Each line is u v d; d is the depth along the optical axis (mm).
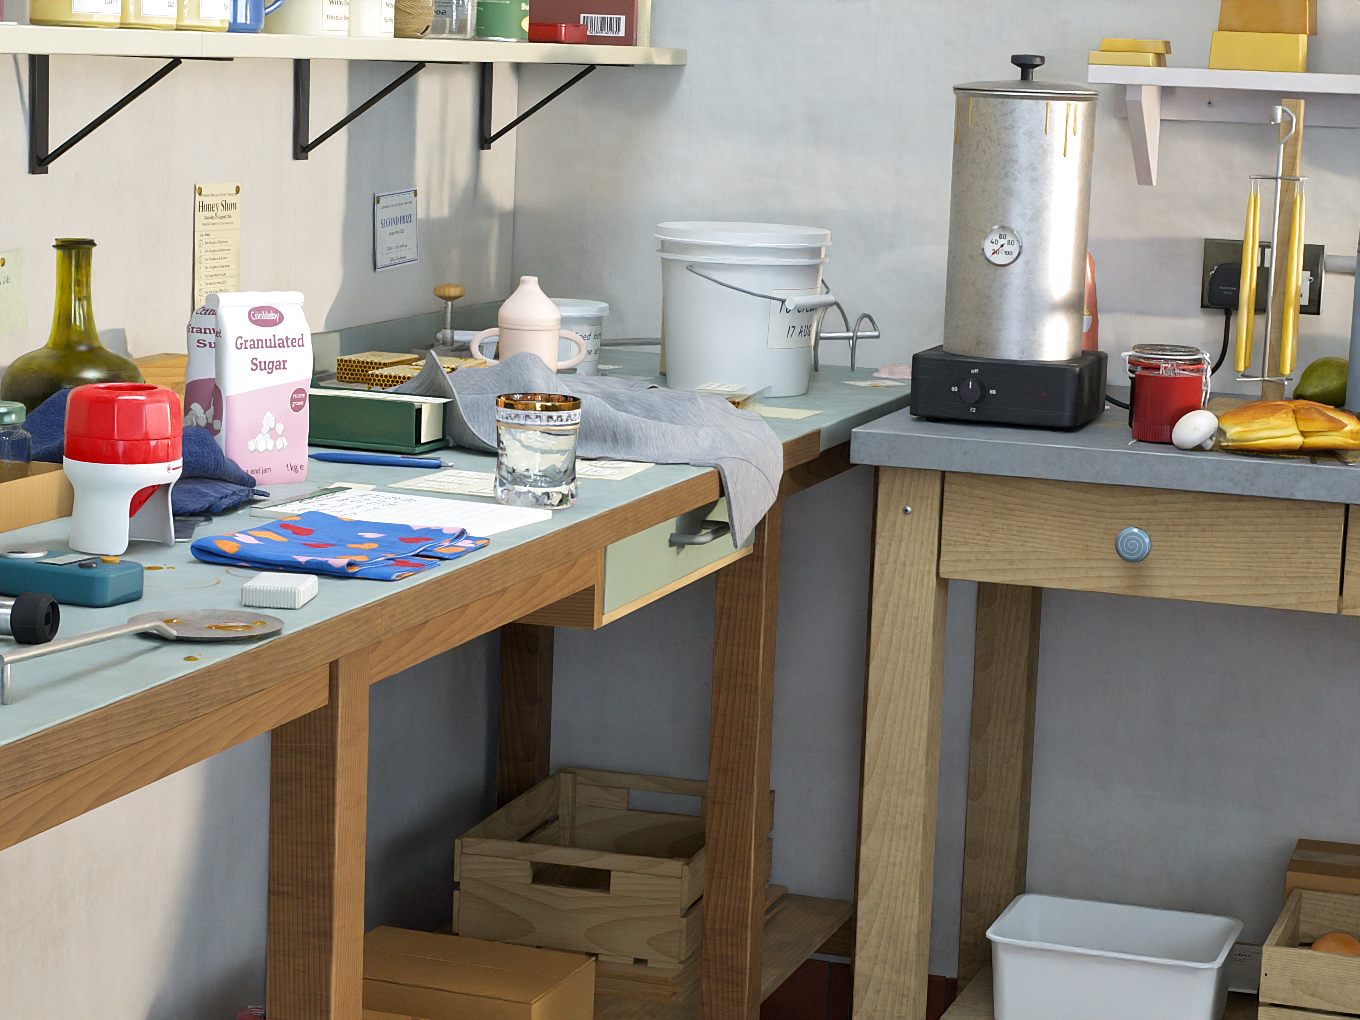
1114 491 3293
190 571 2318
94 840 3157
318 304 3564
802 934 3894
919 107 3938
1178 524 3276
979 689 3929
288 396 2767
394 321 3736
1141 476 3251
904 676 3393
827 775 4098
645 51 3860
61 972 3113
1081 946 3698
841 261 3998
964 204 3416
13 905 3009
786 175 4006
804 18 3971
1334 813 3892
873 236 3980
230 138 3315
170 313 3218
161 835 3300
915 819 3411
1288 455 3251
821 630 4074
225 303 2726
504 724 4163
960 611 4010
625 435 3031
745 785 3355
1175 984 3470
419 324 3807
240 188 3348
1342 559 3243
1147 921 3672
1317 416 3230
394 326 3733
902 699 3397
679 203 4057
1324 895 3671
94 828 3155
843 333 3860
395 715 3887
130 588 2181
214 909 3438
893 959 3440
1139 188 3865
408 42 3156
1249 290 3483
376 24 3218
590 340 3732
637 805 4189
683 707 4149
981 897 3964
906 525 3369
